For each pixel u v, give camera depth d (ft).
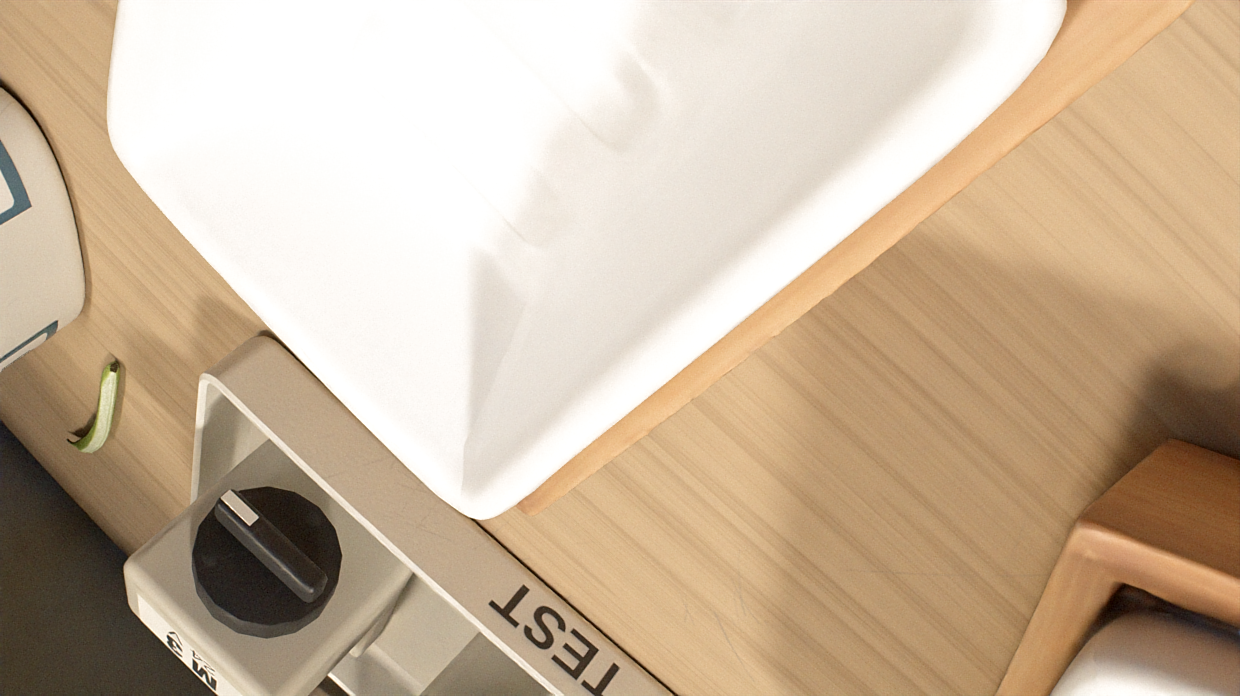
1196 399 0.399
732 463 0.592
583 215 0.435
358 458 0.784
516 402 0.438
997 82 0.219
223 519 0.754
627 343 0.342
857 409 0.513
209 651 0.753
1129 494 0.347
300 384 0.796
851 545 0.576
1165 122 0.343
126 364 1.060
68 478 1.519
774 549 0.617
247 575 0.756
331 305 0.466
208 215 0.460
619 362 0.346
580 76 0.381
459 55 0.422
